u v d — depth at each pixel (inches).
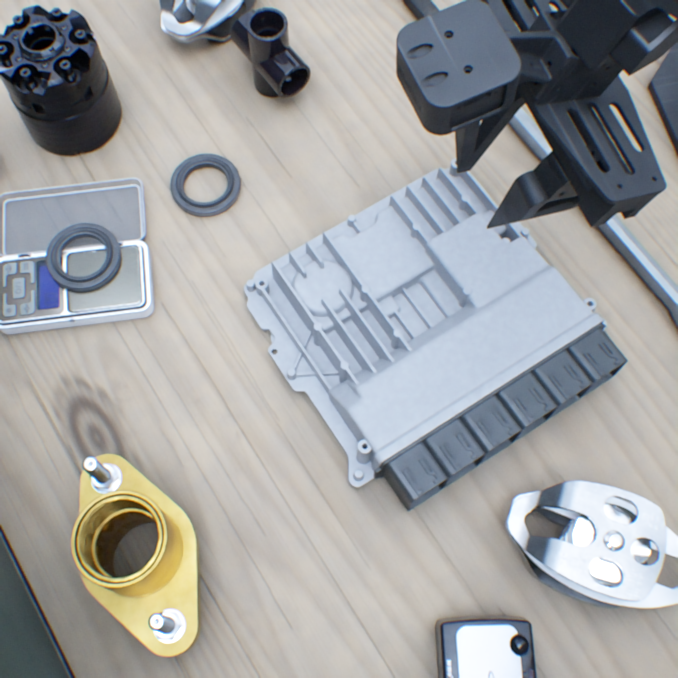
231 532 23.66
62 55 25.23
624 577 21.18
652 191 17.05
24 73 25.06
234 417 24.86
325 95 28.96
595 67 15.81
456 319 24.56
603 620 22.73
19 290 25.70
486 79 14.96
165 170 27.93
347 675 22.29
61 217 27.32
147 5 30.43
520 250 25.19
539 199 18.22
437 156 28.04
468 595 23.00
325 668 22.36
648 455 24.35
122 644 22.62
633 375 25.23
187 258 26.75
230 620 22.81
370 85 29.09
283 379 25.27
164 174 27.87
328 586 23.11
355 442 24.23
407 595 23.01
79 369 25.44
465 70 15.13
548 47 16.08
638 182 17.03
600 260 26.61
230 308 26.12
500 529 23.63
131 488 22.44
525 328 24.05
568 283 24.56
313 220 27.21
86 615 22.89
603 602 22.68
